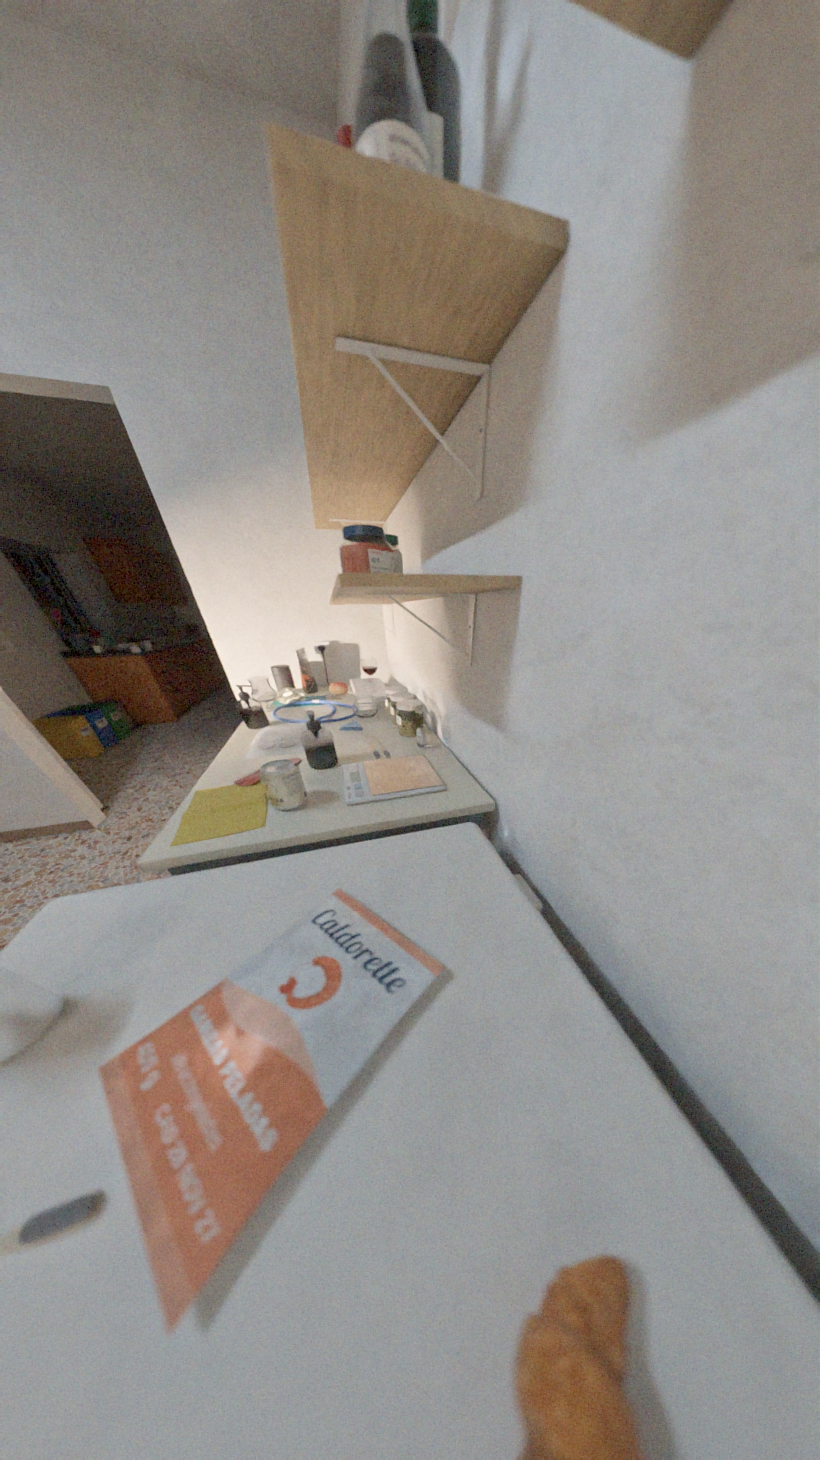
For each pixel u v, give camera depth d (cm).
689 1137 22.7
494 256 27.1
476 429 44.8
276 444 106.5
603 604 29.9
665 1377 15.6
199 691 393.8
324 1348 16.3
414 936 36.8
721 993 26.0
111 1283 17.9
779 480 17.4
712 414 19.7
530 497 36.8
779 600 18.3
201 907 40.8
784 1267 18.2
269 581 127.2
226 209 81.0
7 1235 19.1
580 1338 15.2
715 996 26.6
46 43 65.8
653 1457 14.1
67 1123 23.6
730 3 16.0
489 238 25.8
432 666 86.8
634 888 32.8
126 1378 15.7
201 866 52.8
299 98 74.4
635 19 16.3
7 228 75.2
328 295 30.2
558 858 45.3
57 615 279.5
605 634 30.4
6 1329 16.8
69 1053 27.4
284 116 76.4
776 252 16.1
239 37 66.4
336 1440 14.5
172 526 111.0
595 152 23.3
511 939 36.4
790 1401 15.1
